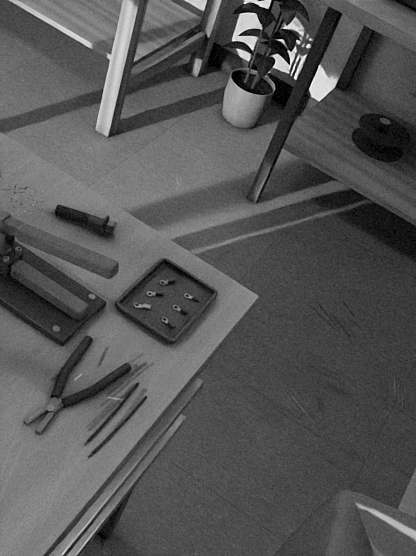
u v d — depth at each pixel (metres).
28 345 0.978
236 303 1.129
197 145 2.855
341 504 1.096
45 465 0.872
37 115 2.720
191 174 2.725
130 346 1.021
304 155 2.597
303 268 2.542
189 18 3.040
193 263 1.162
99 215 1.179
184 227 2.522
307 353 2.285
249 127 3.015
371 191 2.548
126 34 2.450
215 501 1.869
